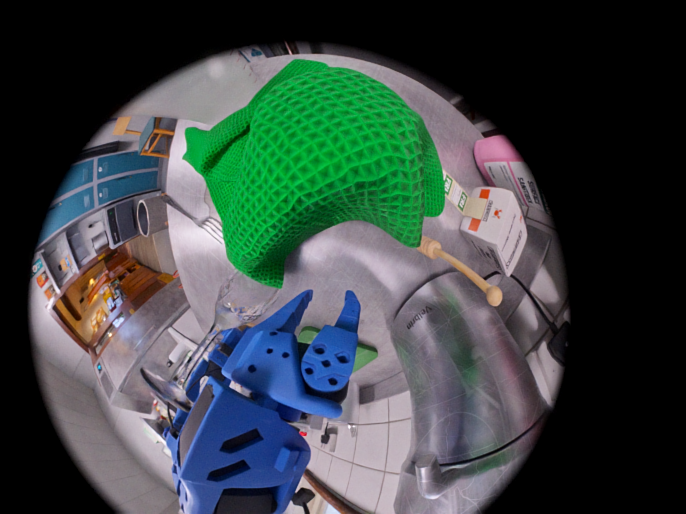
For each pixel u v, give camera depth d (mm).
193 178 82
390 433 201
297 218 54
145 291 1186
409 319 122
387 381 298
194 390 127
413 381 99
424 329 97
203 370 154
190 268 201
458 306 65
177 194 97
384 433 218
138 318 716
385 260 122
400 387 242
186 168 67
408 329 121
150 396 618
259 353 54
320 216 60
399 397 249
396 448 152
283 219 53
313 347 53
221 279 202
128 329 587
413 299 120
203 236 149
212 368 167
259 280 122
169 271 1548
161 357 835
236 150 58
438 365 69
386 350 222
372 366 273
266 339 59
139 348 573
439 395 54
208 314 295
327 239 126
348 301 92
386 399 290
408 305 126
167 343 915
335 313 193
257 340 61
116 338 448
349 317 79
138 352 548
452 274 81
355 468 200
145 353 623
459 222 51
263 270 116
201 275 207
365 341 219
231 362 61
